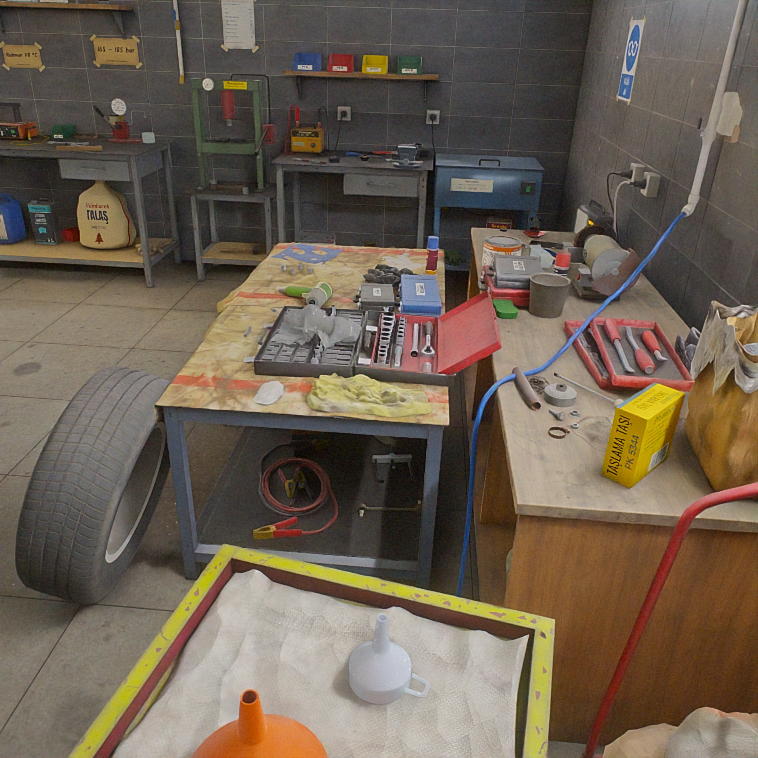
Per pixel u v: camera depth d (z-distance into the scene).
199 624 0.919
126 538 2.113
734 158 2.060
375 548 2.132
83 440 1.720
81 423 1.736
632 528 1.371
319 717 0.807
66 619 1.992
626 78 3.284
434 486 1.900
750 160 1.955
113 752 0.762
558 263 2.372
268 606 0.953
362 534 2.190
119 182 4.898
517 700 0.836
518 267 2.437
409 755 0.768
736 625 1.464
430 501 1.925
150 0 4.337
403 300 2.425
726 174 2.108
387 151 4.556
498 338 1.949
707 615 1.458
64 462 1.688
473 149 4.576
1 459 2.714
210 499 2.331
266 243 4.532
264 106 4.570
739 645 1.489
